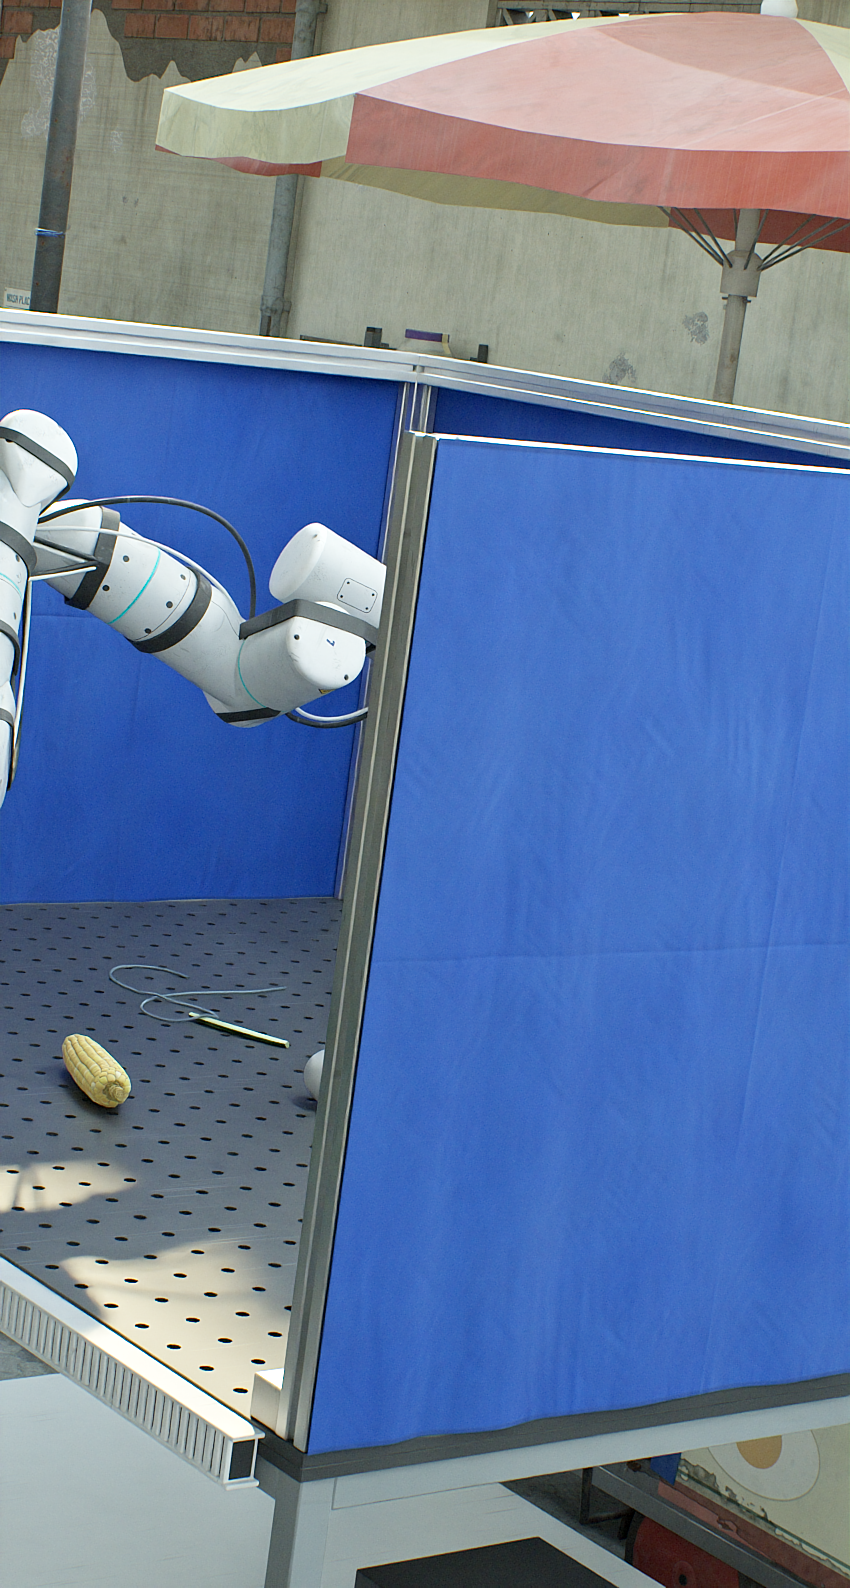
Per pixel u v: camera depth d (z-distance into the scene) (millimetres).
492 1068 2422
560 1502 4716
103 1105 3259
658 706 2442
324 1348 2378
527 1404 2516
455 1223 2435
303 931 4231
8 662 3214
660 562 2413
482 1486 4143
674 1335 2598
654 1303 2573
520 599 2338
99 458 4104
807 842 2573
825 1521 3943
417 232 8853
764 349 7733
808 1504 3967
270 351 4183
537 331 8430
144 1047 3525
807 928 2595
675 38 4640
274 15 9415
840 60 4504
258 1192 3040
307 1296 2398
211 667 3542
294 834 4416
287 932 4212
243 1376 2542
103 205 10187
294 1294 2405
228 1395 2495
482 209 8619
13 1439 4098
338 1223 2360
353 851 2346
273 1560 2444
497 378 4180
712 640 2459
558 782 2396
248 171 5329
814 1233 2671
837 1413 2763
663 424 3912
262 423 4245
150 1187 3012
